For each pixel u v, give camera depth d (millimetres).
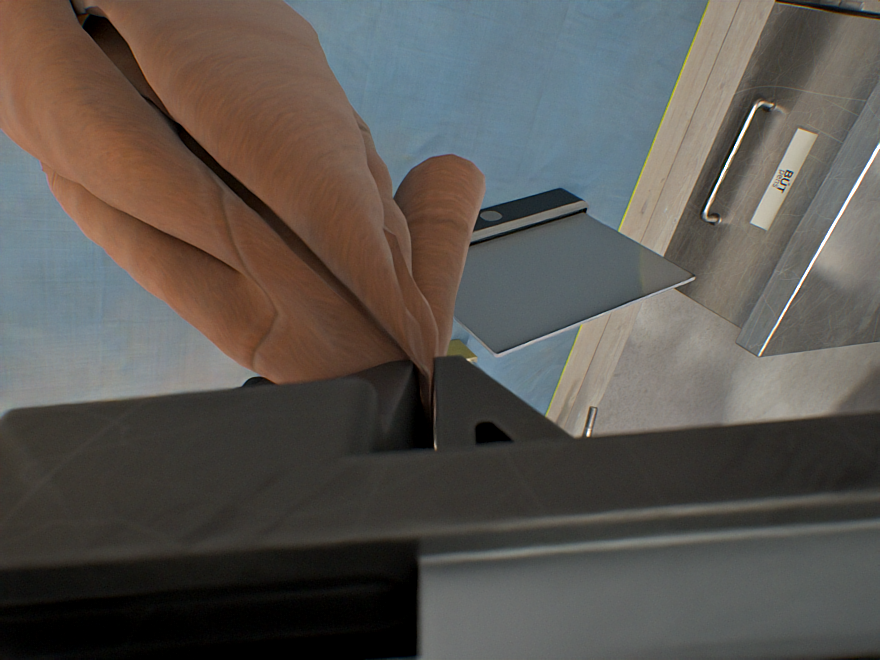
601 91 685
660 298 2320
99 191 179
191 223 145
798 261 793
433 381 95
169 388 593
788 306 808
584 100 679
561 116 674
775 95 836
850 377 3894
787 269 805
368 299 102
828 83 784
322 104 147
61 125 180
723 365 2881
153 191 153
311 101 145
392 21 526
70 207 246
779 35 829
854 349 3676
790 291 803
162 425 50
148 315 546
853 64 761
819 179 797
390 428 61
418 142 598
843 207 750
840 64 773
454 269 154
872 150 723
